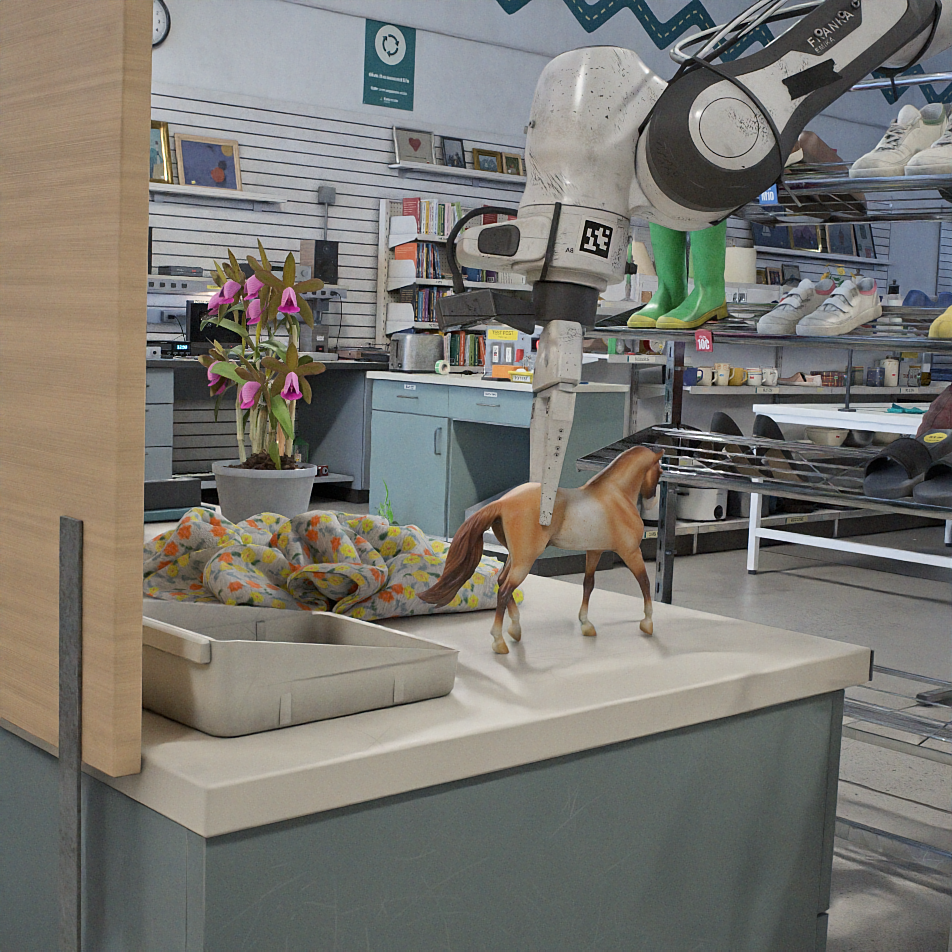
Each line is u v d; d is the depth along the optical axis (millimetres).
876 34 1060
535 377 1168
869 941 2707
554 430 1086
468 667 1068
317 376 9164
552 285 1121
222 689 854
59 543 840
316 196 9261
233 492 1579
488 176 10014
